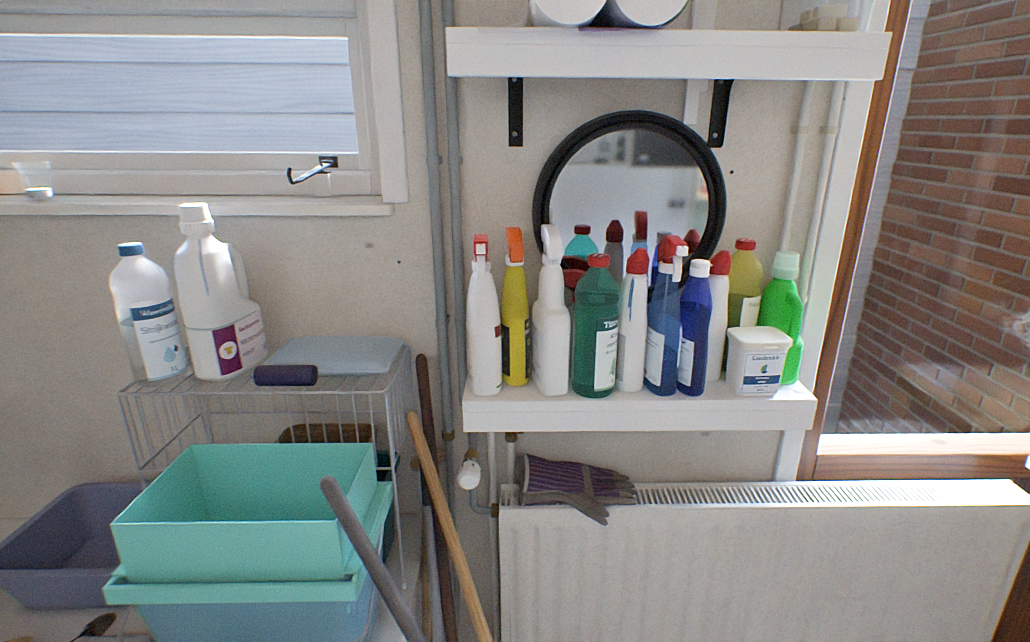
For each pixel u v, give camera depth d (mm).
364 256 1105
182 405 1207
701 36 805
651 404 1010
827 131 1021
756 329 1042
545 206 1052
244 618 819
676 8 766
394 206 1073
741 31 804
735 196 1085
